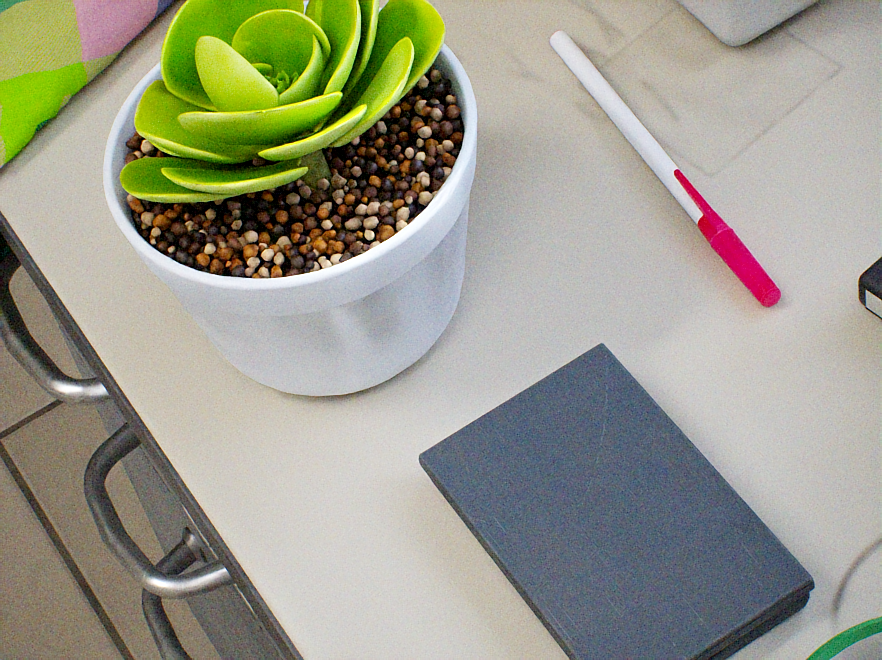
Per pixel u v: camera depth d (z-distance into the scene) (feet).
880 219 2.459
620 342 2.412
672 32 2.684
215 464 2.398
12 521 5.425
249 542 2.329
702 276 2.449
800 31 2.652
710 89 2.618
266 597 2.286
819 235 2.458
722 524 2.192
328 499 2.347
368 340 2.302
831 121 2.557
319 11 2.312
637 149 2.555
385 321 2.285
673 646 2.118
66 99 2.750
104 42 2.767
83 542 5.354
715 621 2.127
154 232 2.244
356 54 2.246
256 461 2.392
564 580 2.181
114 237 2.625
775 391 2.340
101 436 5.542
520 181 2.577
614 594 2.163
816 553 2.214
